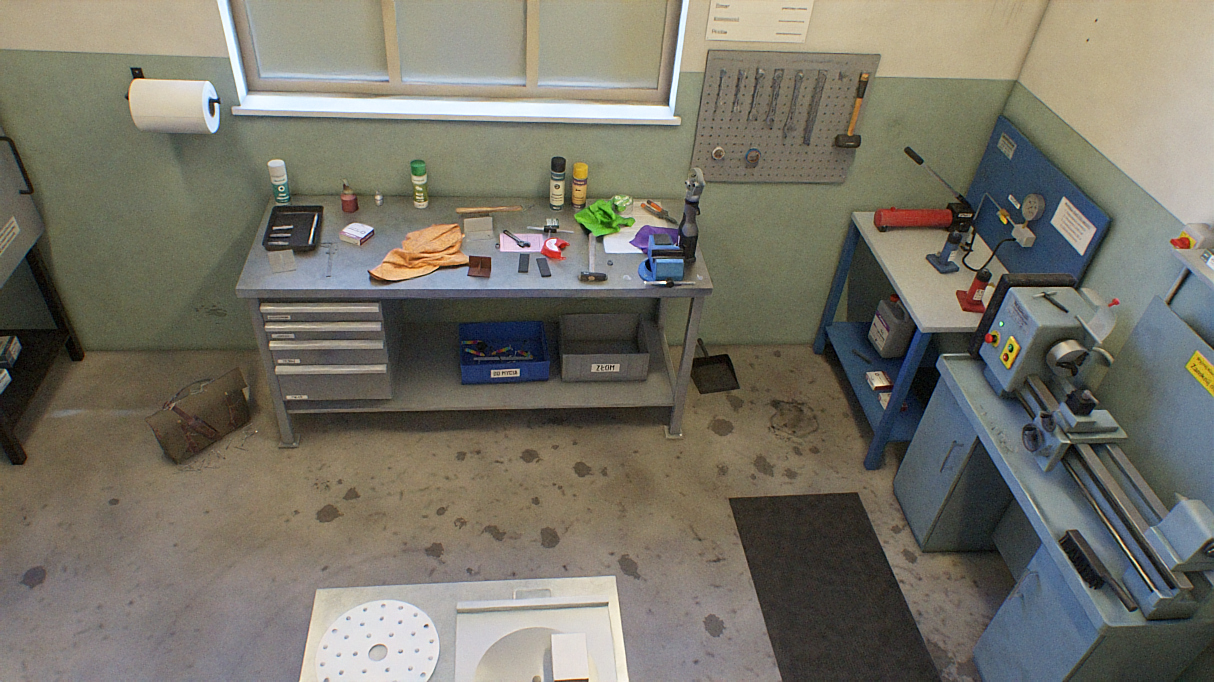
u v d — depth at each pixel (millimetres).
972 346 3271
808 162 3869
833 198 4026
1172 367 2761
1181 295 2838
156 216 3752
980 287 3417
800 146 3811
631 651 3152
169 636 3078
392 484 3680
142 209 3724
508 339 4132
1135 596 2532
